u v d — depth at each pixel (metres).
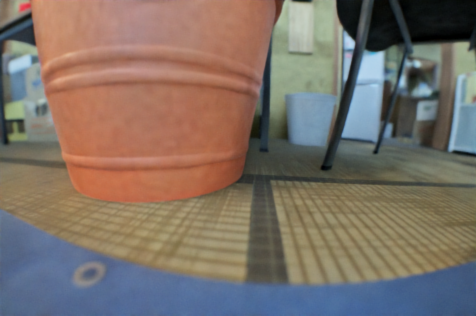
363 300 0.091
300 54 1.063
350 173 0.393
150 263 0.127
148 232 0.166
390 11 0.379
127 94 0.178
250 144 0.858
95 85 0.169
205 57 0.192
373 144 1.116
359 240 0.155
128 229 0.168
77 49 0.155
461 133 0.891
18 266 0.095
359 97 1.240
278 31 1.047
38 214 0.171
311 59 1.061
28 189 0.236
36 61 1.056
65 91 0.176
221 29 0.191
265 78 0.597
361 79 1.199
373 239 0.155
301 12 0.982
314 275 0.119
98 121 0.185
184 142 0.220
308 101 0.831
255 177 0.351
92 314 0.078
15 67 1.031
